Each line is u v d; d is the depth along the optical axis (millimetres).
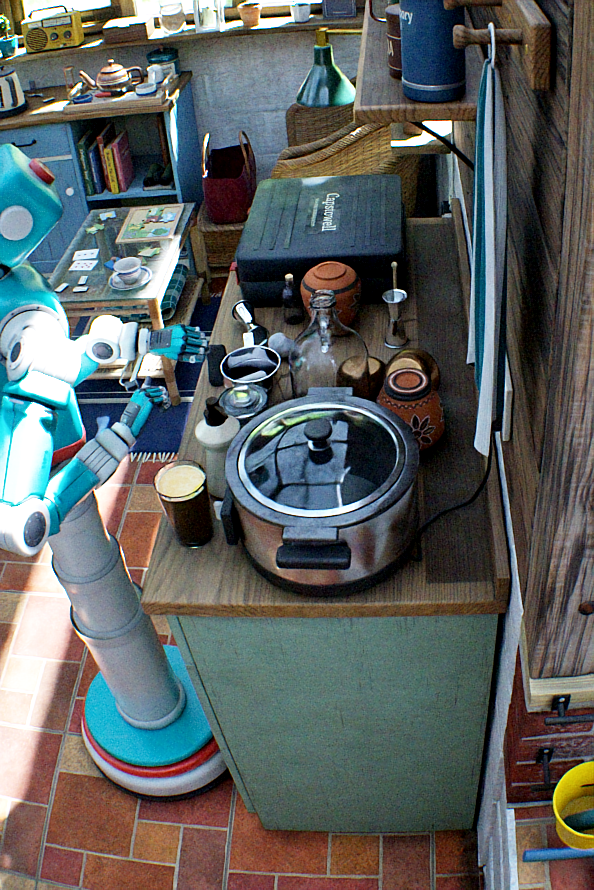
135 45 3205
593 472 730
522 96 887
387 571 1145
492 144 741
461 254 1776
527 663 953
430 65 1035
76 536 1400
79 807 1715
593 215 585
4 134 3150
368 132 2870
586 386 673
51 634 2142
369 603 1139
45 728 1897
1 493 1050
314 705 1332
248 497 1091
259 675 1280
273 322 1695
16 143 3176
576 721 891
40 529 1076
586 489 742
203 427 1244
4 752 1825
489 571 1173
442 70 1039
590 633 875
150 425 2830
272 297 1721
